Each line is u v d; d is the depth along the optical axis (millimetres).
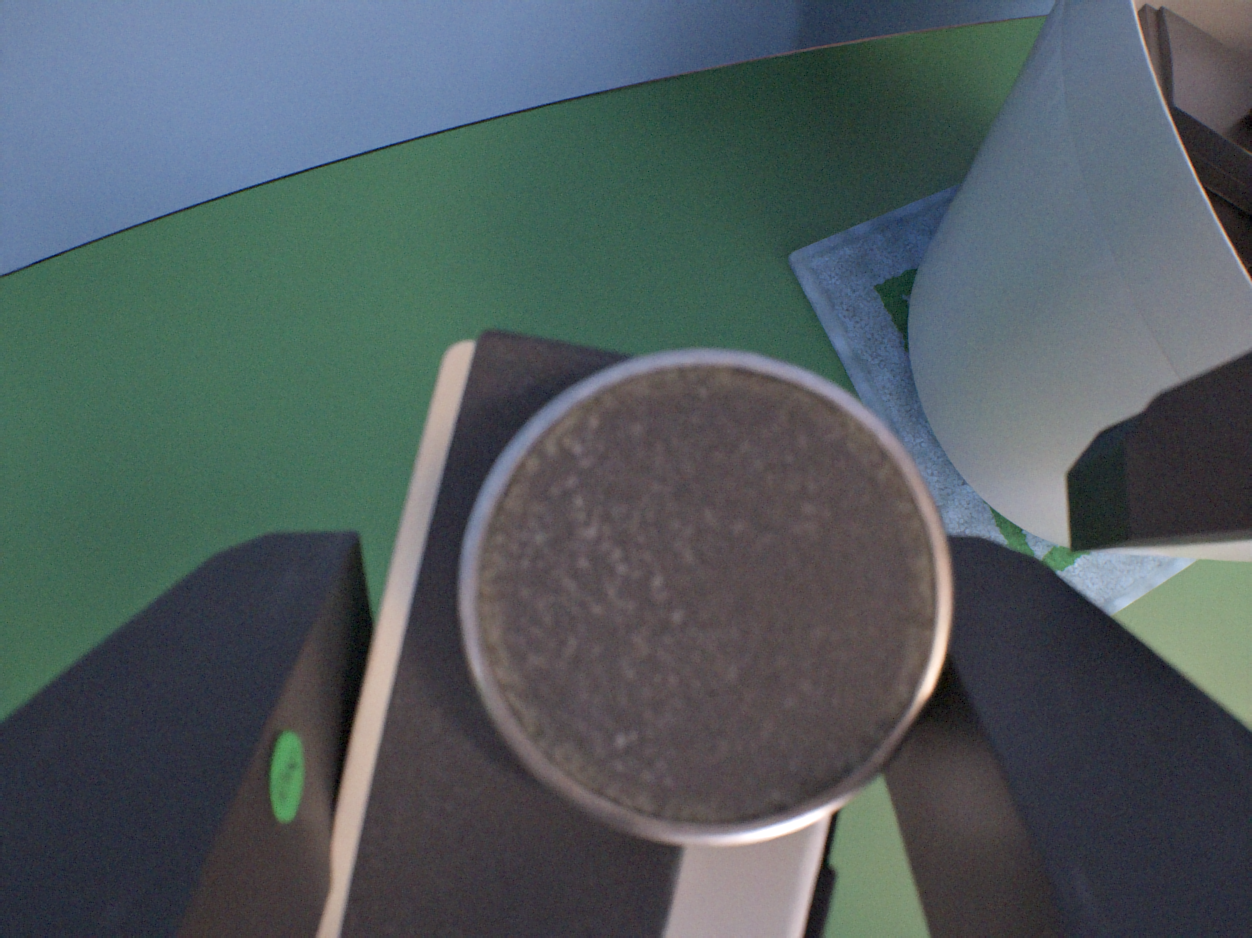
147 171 425
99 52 330
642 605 80
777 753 77
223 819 62
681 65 487
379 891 86
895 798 94
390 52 402
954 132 498
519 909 85
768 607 79
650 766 77
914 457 461
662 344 469
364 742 88
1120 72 207
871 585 79
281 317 463
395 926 85
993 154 325
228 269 466
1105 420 286
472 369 95
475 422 94
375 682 89
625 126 489
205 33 345
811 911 87
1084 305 264
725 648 79
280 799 72
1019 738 70
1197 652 456
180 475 447
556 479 82
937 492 459
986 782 70
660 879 85
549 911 85
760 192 486
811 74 500
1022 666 78
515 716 78
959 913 73
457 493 93
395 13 376
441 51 414
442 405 94
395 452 454
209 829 61
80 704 72
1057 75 251
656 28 446
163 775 66
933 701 84
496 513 82
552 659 79
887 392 466
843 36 497
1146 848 59
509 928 85
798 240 482
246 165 453
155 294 462
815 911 87
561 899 85
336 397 457
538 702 78
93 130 377
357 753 88
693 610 80
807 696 78
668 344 469
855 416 82
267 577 91
